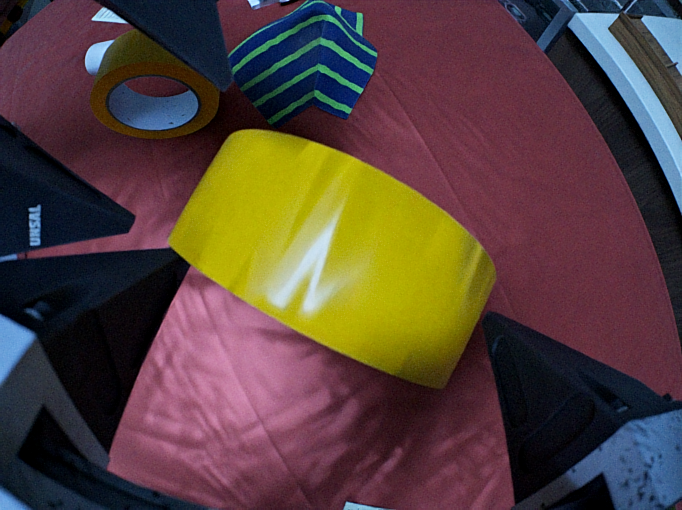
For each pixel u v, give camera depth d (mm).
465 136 288
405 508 230
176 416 238
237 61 285
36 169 58
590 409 51
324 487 232
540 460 59
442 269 77
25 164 55
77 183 74
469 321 90
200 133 281
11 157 51
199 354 249
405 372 76
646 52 245
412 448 240
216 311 255
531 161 287
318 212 72
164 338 250
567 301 264
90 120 283
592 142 296
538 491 54
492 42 313
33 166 58
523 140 290
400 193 74
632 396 52
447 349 85
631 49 266
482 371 253
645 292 268
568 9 297
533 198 280
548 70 311
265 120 285
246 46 280
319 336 69
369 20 311
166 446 233
